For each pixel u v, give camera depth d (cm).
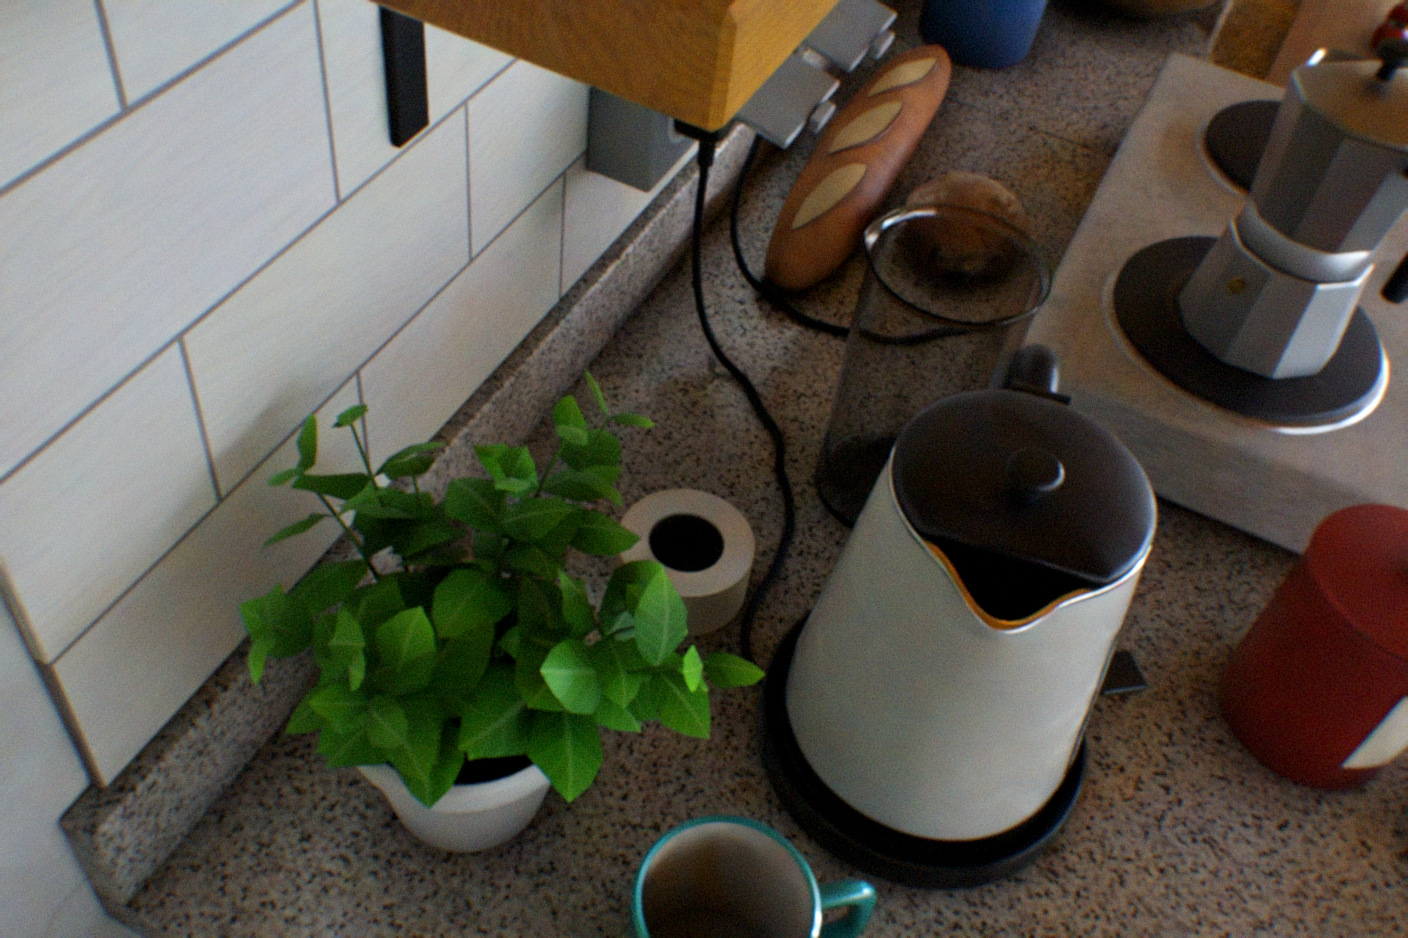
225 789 68.9
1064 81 124.9
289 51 51.3
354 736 56.4
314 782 69.6
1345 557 70.0
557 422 59.8
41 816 58.6
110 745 59.5
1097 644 59.7
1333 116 74.8
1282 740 74.7
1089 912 69.6
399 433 72.9
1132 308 89.8
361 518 63.5
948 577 56.2
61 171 43.4
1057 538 56.9
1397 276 76.3
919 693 61.2
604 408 60.3
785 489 86.1
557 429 58.9
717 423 90.3
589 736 58.8
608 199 86.7
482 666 57.0
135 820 61.7
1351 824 74.8
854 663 63.8
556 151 76.6
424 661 54.2
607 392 91.1
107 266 47.0
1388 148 74.1
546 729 58.3
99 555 53.3
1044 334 88.5
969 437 60.1
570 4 34.0
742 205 106.8
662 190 95.3
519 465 57.7
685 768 72.5
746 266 98.8
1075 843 72.1
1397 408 87.4
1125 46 130.5
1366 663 68.3
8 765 55.0
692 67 33.5
